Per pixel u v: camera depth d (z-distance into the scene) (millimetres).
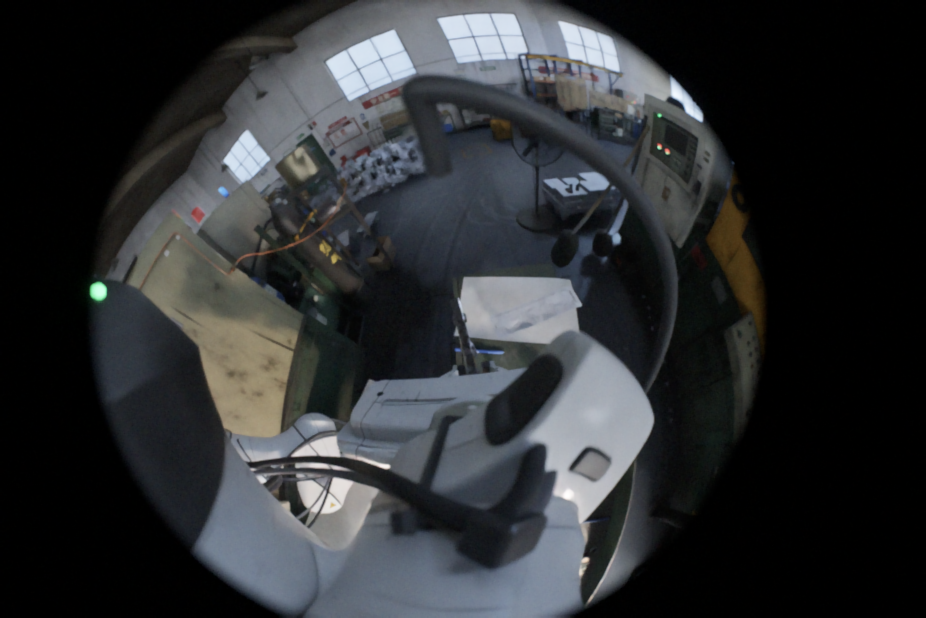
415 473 54
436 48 2137
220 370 593
